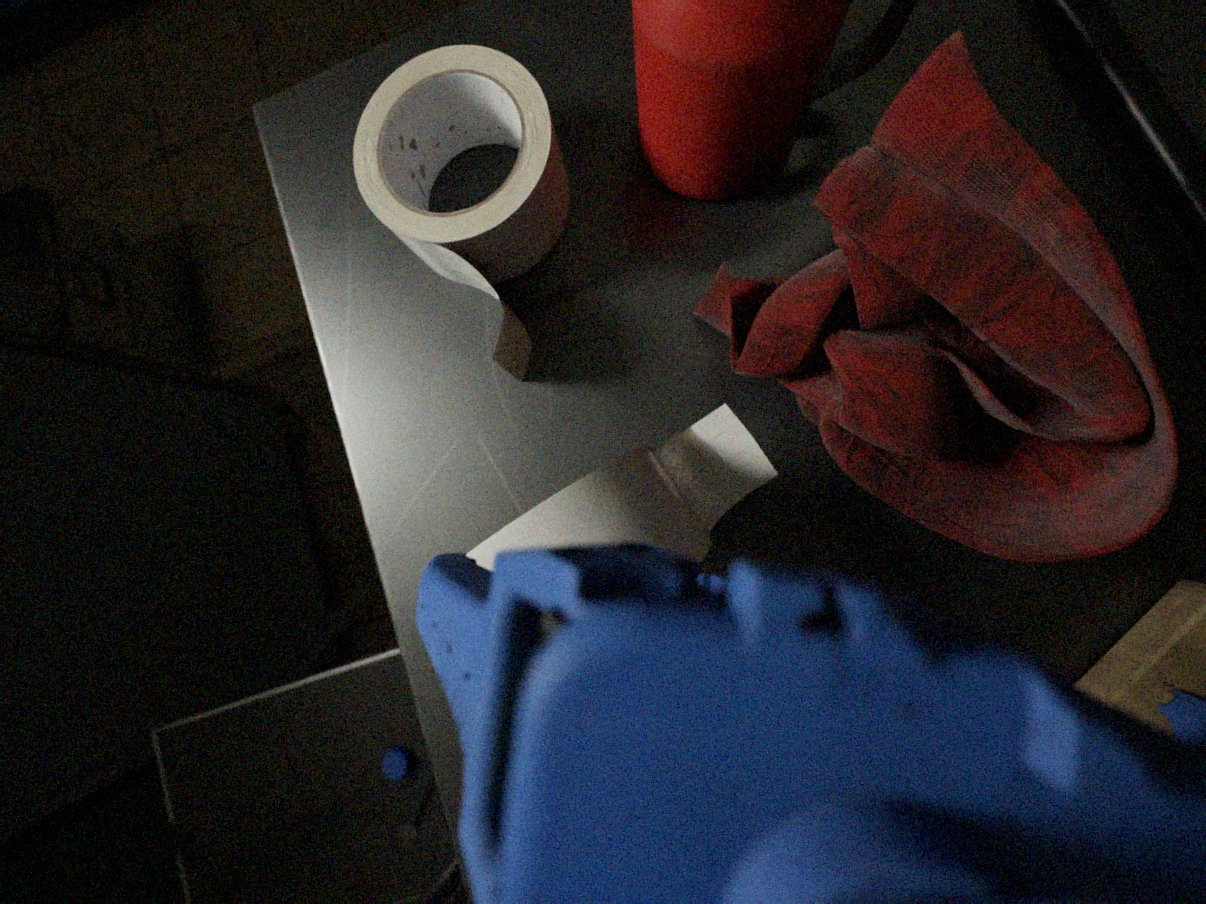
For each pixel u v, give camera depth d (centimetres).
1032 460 18.8
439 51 20.2
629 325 22.4
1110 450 17.1
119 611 67.0
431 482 23.1
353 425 23.9
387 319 24.1
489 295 23.5
